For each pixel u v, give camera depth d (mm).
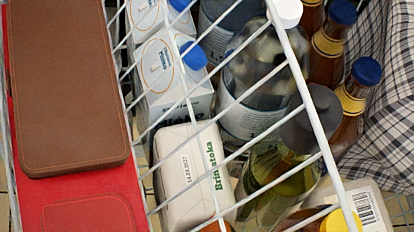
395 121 579
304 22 643
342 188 319
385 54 599
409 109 561
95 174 465
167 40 555
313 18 640
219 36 608
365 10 747
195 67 556
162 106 565
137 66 578
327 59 598
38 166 437
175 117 597
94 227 418
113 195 434
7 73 473
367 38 733
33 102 464
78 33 506
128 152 458
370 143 627
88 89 480
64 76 482
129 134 511
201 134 578
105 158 452
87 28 510
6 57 503
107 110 473
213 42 624
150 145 644
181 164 561
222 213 397
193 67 555
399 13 603
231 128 605
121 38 1302
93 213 423
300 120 435
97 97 478
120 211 428
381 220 643
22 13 506
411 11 598
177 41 563
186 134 577
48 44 494
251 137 606
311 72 616
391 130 589
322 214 328
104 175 466
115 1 981
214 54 642
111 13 1267
